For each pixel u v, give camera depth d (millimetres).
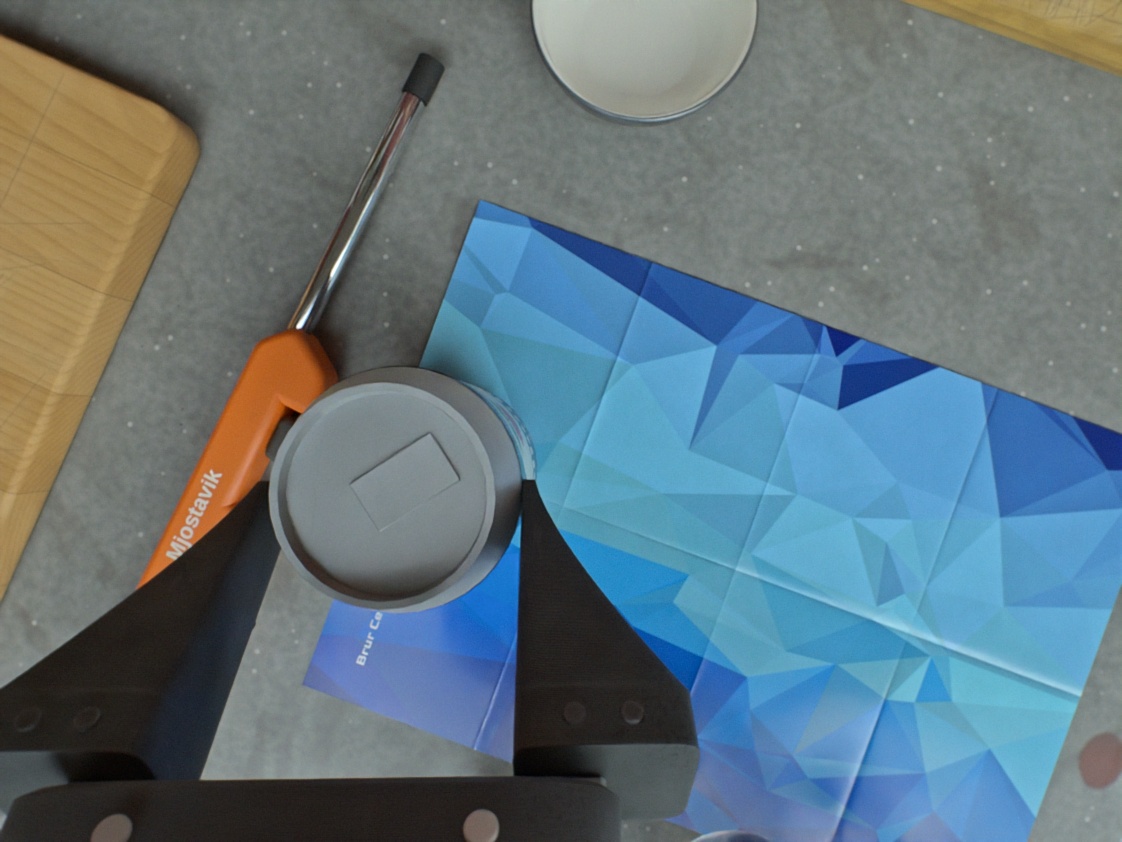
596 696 136
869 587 287
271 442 274
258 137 292
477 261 289
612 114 260
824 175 289
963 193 288
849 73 289
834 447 287
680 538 288
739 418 288
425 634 289
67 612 291
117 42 293
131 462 291
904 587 287
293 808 116
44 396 270
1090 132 288
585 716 132
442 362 289
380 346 291
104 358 287
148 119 270
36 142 270
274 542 192
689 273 289
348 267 291
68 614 291
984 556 286
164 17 292
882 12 289
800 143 289
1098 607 286
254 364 270
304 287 291
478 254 289
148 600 154
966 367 288
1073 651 286
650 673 140
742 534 287
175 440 291
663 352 288
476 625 288
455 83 291
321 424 178
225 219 292
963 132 289
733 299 288
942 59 289
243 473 271
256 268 291
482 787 119
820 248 289
